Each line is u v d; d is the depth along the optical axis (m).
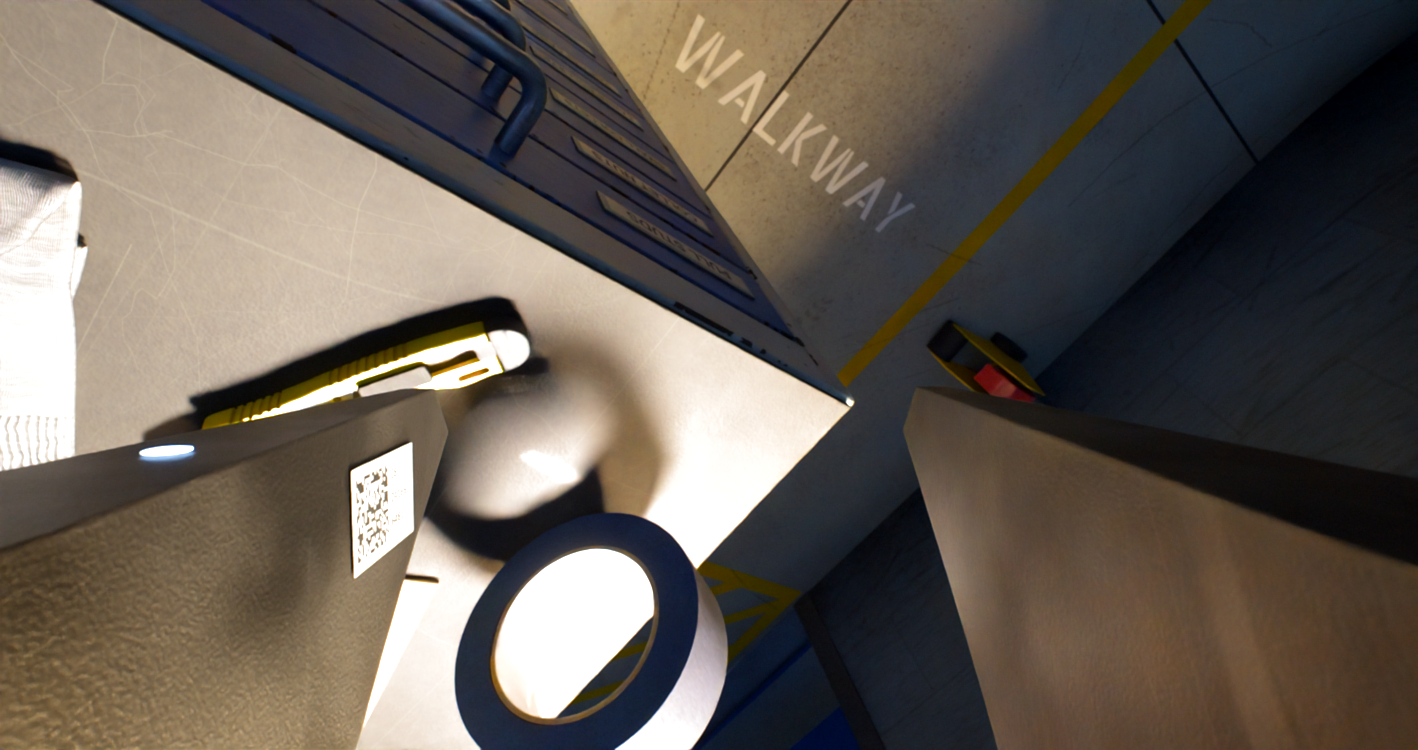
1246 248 1.720
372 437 0.102
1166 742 0.063
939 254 1.671
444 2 0.302
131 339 0.272
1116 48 1.487
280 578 0.078
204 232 0.258
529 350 0.309
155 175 0.243
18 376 0.265
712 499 0.408
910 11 1.333
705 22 1.250
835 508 2.103
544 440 0.352
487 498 0.364
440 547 0.374
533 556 0.378
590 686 2.281
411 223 0.276
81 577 0.052
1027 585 0.089
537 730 0.313
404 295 0.291
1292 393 1.550
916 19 1.344
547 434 0.350
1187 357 1.733
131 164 0.240
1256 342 1.634
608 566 0.376
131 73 0.226
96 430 0.289
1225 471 0.065
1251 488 0.059
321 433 0.088
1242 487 0.060
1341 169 1.641
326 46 0.297
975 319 1.818
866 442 1.975
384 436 0.107
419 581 0.380
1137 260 1.850
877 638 2.070
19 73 0.220
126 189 0.243
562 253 0.299
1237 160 1.748
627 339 0.331
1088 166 1.640
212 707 0.066
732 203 1.457
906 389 1.897
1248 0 1.505
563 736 0.307
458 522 0.367
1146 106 1.589
